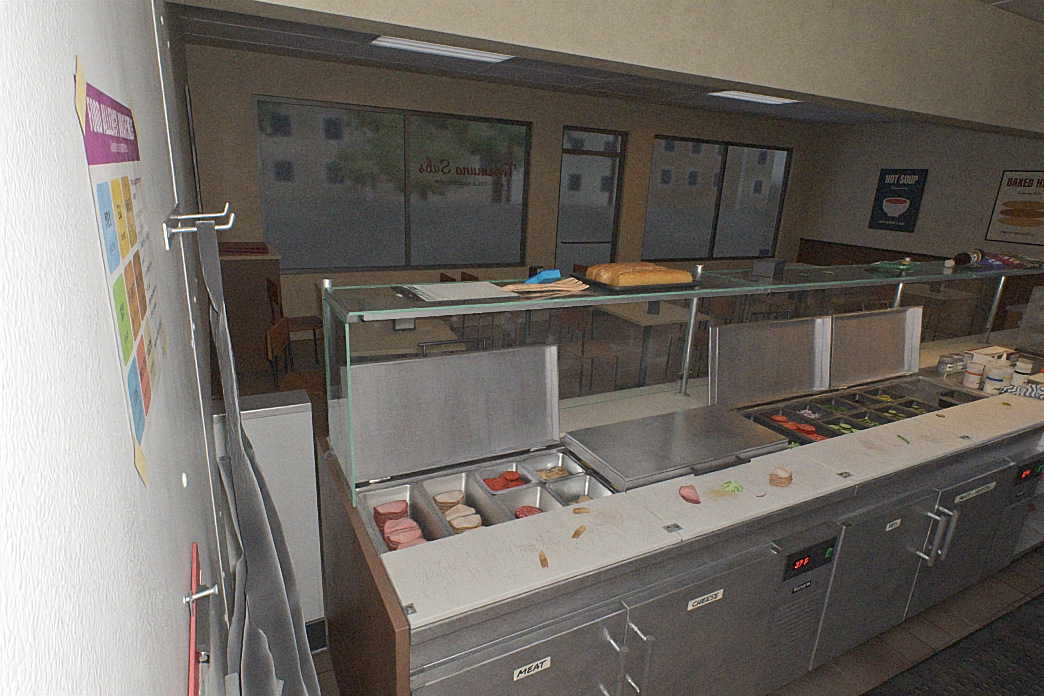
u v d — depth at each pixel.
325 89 5.617
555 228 7.248
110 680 0.226
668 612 1.563
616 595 1.509
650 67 2.142
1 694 0.129
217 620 0.953
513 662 1.335
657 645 1.581
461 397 1.847
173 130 1.248
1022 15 3.122
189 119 2.868
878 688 2.167
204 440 1.158
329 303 1.602
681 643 1.633
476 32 1.807
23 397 0.163
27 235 0.182
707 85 2.467
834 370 2.732
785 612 1.859
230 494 0.942
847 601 2.041
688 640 1.645
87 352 0.246
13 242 0.169
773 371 2.531
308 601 2.155
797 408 2.542
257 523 0.915
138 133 0.539
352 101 5.759
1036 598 2.703
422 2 1.711
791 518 1.800
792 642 1.942
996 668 2.287
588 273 1.965
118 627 0.249
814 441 2.170
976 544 2.455
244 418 1.843
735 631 1.749
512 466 1.892
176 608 0.448
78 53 0.295
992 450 2.369
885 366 2.924
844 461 1.957
